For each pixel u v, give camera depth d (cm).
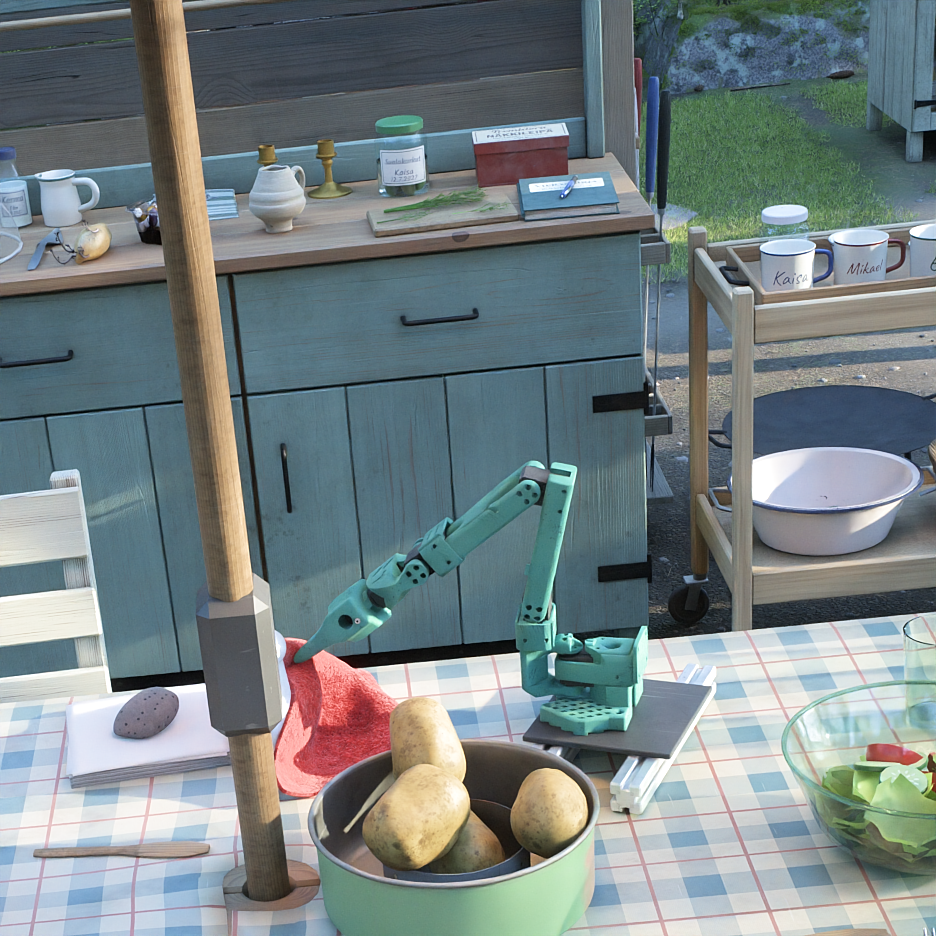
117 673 373.4
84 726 214.9
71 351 343.5
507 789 190.1
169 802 202.3
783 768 196.2
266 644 172.8
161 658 372.1
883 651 214.8
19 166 382.2
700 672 208.4
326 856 173.9
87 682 252.7
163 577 364.4
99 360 345.1
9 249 354.7
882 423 429.7
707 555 388.9
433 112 378.9
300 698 202.4
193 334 160.1
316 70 374.9
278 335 343.6
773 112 777.1
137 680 399.4
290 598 366.9
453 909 169.5
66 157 381.5
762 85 817.6
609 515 360.4
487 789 190.9
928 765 186.8
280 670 199.5
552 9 370.6
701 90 820.9
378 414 350.6
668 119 389.5
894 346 527.8
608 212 335.4
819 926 172.5
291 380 347.4
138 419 350.2
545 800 172.5
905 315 327.8
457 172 371.6
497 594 367.3
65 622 249.9
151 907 185.7
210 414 163.3
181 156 153.5
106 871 192.0
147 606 367.1
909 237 356.4
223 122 379.0
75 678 252.4
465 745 189.3
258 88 376.2
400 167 355.1
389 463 354.9
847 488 374.0
